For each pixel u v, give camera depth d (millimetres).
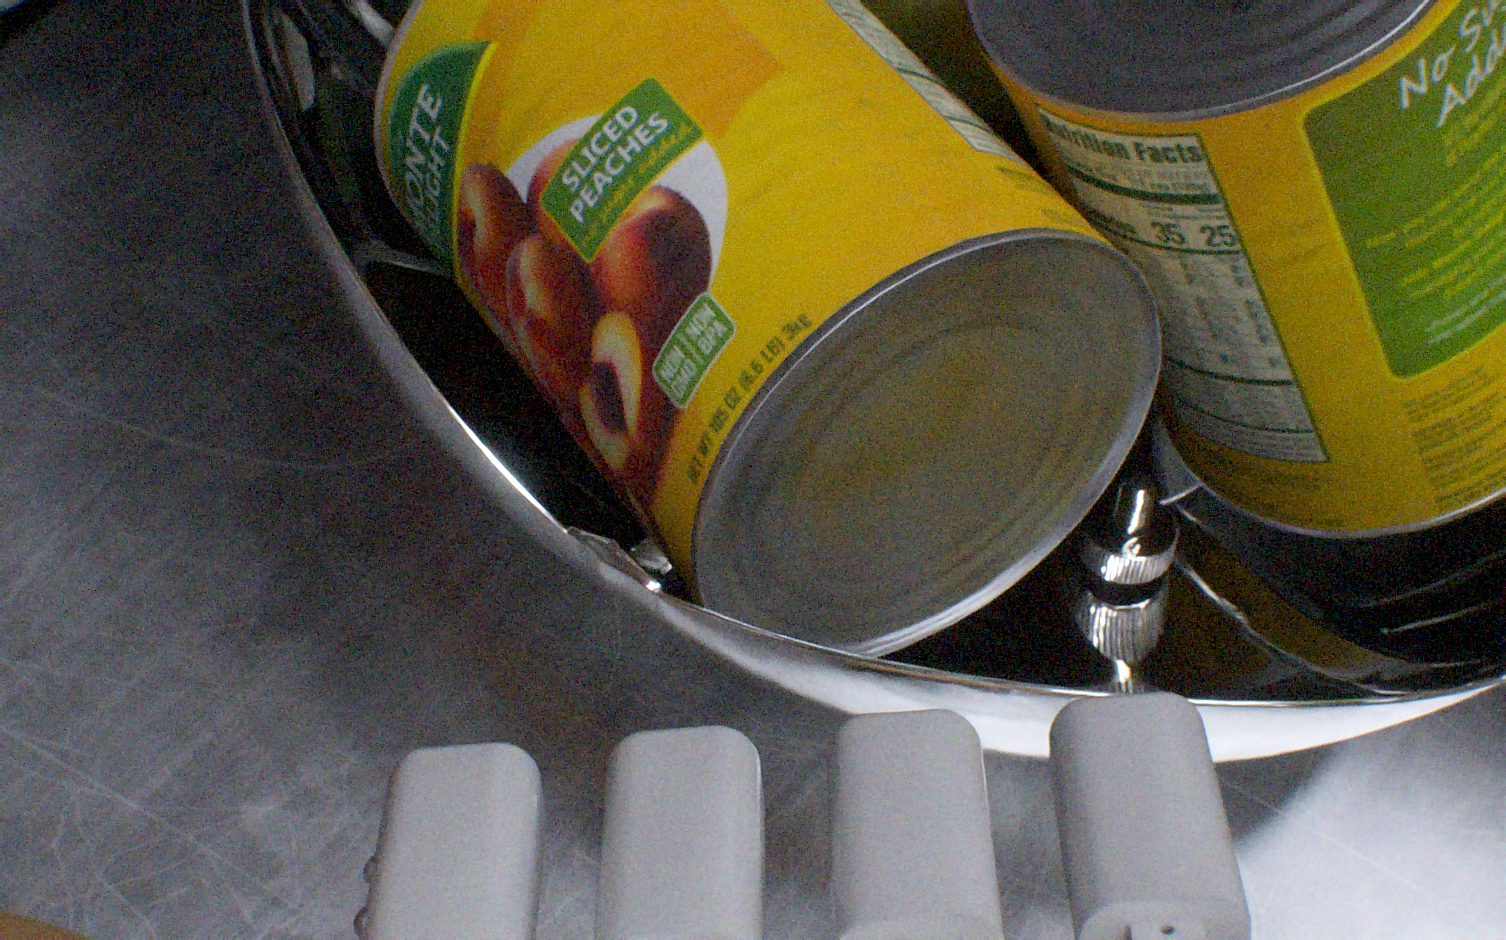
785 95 355
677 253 346
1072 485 382
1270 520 421
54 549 433
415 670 430
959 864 216
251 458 444
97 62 477
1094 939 213
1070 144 361
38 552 432
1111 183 363
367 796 419
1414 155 351
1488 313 379
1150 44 352
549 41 372
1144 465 441
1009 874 426
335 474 445
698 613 343
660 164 353
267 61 387
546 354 370
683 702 433
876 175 343
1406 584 423
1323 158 347
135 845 411
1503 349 386
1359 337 375
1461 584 418
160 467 442
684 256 345
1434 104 347
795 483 347
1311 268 364
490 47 378
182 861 411
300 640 430
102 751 418
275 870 412
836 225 337
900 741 231
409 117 392
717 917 214
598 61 366
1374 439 393
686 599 397
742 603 358
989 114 438
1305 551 433
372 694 427
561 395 371
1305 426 393
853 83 358
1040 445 370
